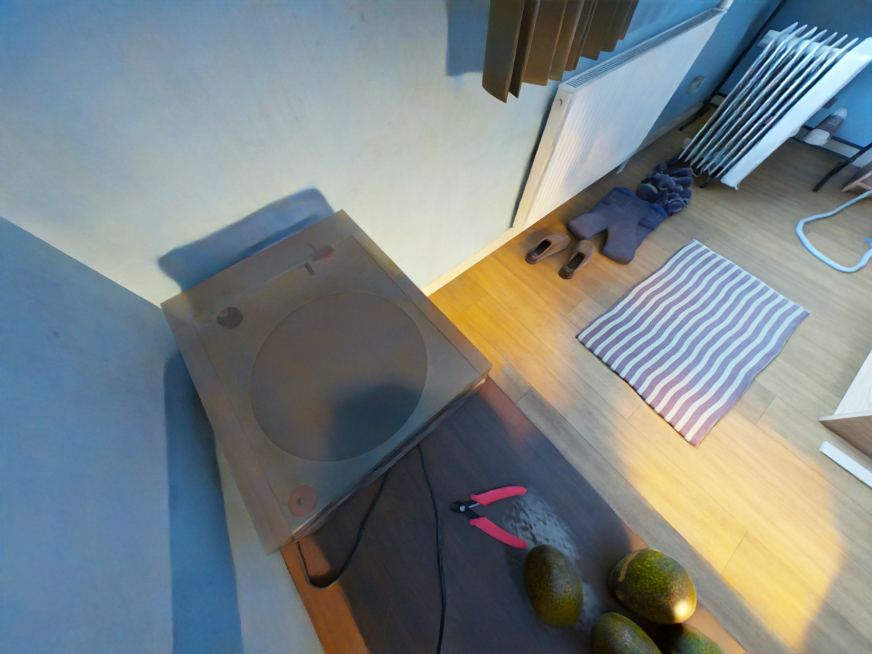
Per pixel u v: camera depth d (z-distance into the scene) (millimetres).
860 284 1330
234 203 536
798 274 1362
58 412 275
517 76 500
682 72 1211
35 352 293
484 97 736
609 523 410
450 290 1353
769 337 1204
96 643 198
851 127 1667
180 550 293
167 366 477
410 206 848
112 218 441
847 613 816
